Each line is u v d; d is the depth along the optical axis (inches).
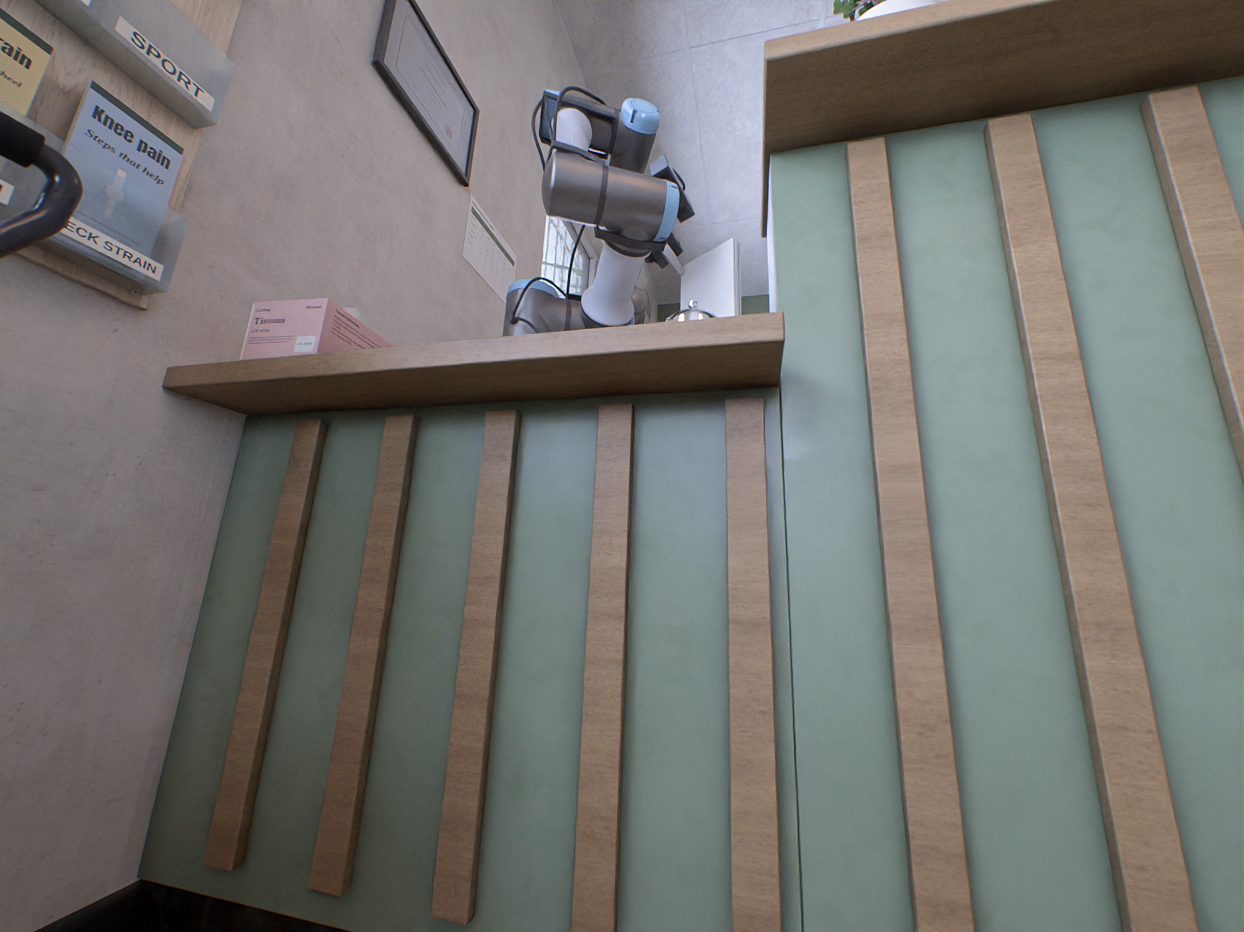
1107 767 16.53
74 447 22.94
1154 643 17.52
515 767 21.70
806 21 84.61
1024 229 21.55
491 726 22.39
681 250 32.82
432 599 24.64
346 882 21.86
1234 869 15.67
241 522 28.76
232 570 28.06
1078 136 22.62
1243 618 17.11
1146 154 21.71
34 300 21.78
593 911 19.08
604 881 19.24
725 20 84.89
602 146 30.25
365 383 24.66
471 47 57.77
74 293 23.08
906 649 18.74
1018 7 19.39
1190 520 18.14
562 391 24.80
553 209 24.51
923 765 17.74
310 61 36.08
